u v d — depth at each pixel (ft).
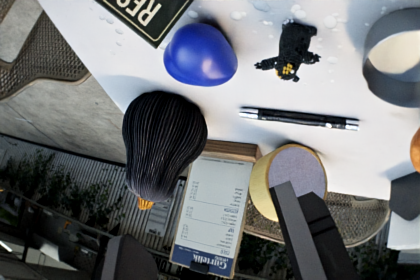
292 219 0.236
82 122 10.035
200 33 0.752
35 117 11.297
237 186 1.567
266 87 1.059
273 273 10.498
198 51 0.760
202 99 1.262
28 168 15.513
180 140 1.235
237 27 0.816
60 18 0.932
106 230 12.691
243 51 0.910
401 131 1.048
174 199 12.649
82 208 13.732
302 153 1.395
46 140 14.908
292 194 0.258
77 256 21.418
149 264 0.321
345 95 0.963
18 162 16.328
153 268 0.325
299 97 1.059
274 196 0.265
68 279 15.566
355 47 0.746
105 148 12.479
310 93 1.016
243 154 1.543
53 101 8.867
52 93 8.242
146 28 0.647
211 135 1.596
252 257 10.720
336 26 0.701
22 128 14.183
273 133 1.385
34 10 4.577
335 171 1.621
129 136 1.239
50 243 20.010
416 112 0.904
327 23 0.700
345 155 1.395
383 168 1.413
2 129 16.720
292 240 0.219
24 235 21.833
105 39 1.011
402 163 1.298
